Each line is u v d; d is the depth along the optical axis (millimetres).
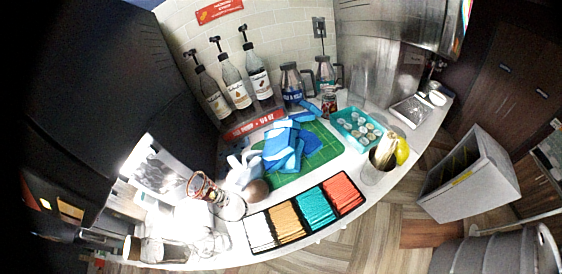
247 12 262
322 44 489
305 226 234
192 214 251
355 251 693
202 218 243
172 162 191
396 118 430
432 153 1092
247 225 213
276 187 316
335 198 235
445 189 475
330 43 513
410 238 610
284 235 195
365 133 377
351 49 430
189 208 263
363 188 279
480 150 220
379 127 365
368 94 499
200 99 420
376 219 835
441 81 1012
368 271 539
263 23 328
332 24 428
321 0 309
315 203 235
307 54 521
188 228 215
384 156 221
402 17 153
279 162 309
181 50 226
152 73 119
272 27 357
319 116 463
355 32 347
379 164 234
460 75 632
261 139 456
